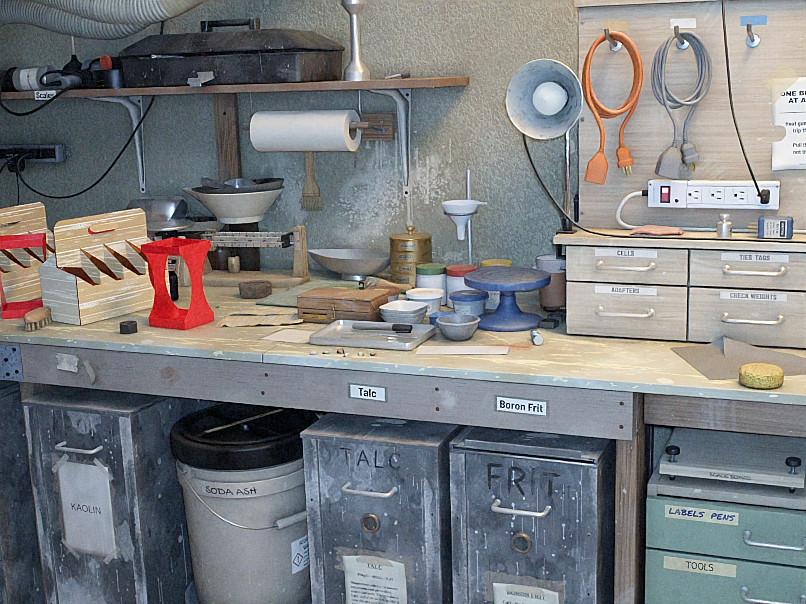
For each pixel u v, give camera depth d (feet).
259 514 7.279
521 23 8.632
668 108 6.816
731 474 6.366
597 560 6.399
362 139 9.283
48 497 7.957
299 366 6.923
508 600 6.689
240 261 9.524
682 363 6.441
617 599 6.582
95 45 10.160
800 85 6.681
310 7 9.274
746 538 6.227
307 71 8.593
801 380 6.025
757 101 6.798
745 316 6.717
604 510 6.560
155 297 7.874
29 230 9.110
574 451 6.301
